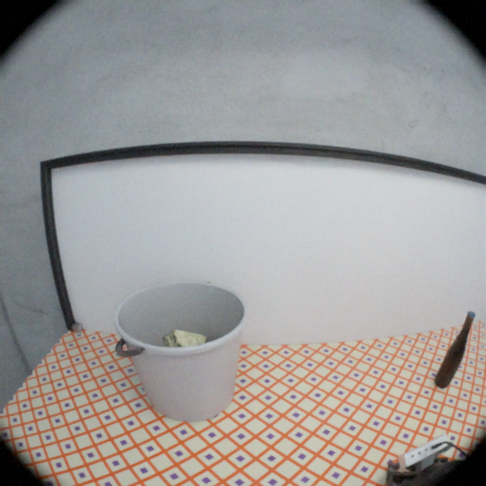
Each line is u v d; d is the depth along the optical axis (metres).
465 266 0.743
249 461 0.432
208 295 0.681
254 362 0.751
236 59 0.745
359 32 0.681
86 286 0.793
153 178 0.693
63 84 0.758
